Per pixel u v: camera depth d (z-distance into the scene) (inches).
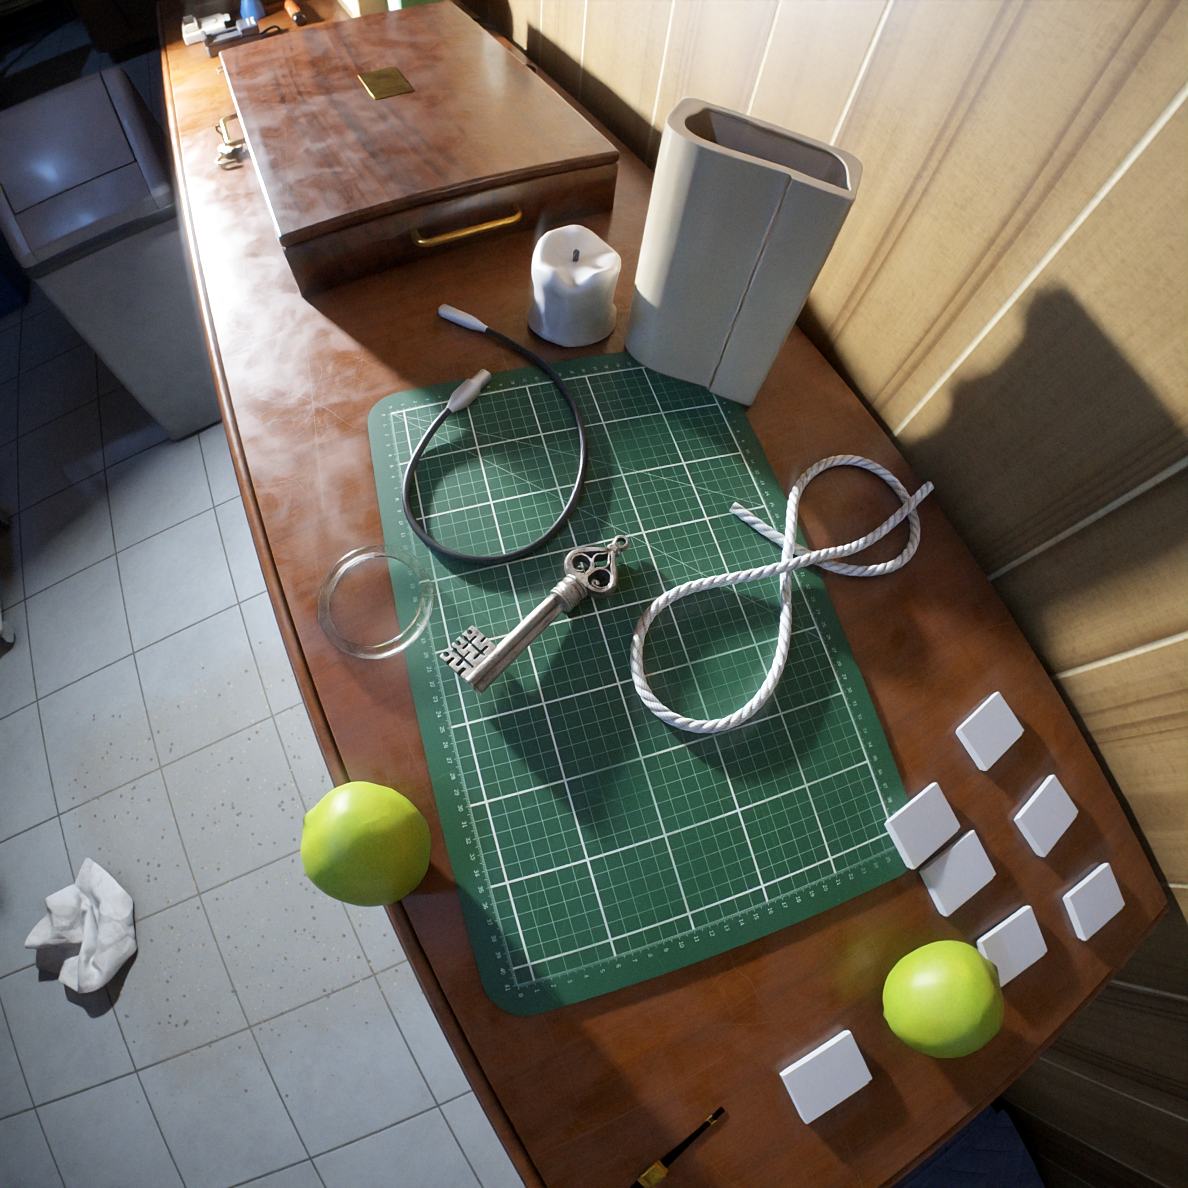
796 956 12.40
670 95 19.70
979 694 15.09
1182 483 10.37
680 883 12.78
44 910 38.83
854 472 17.36
